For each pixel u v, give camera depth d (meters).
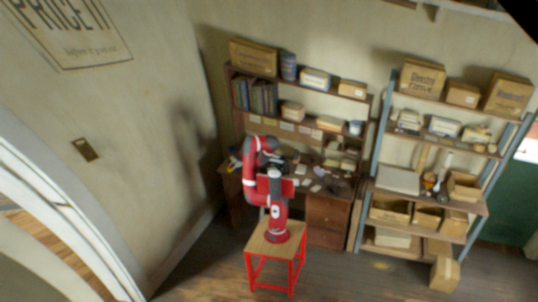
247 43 2.472
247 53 2.448
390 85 2.386
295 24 2.448
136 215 2.274
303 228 2.693
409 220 3.213
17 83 1.688
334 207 2.897
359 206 2.931
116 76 2.010
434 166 3.148
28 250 0.847
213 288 2.756
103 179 2.000
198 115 2.743
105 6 1.987
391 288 3.134
